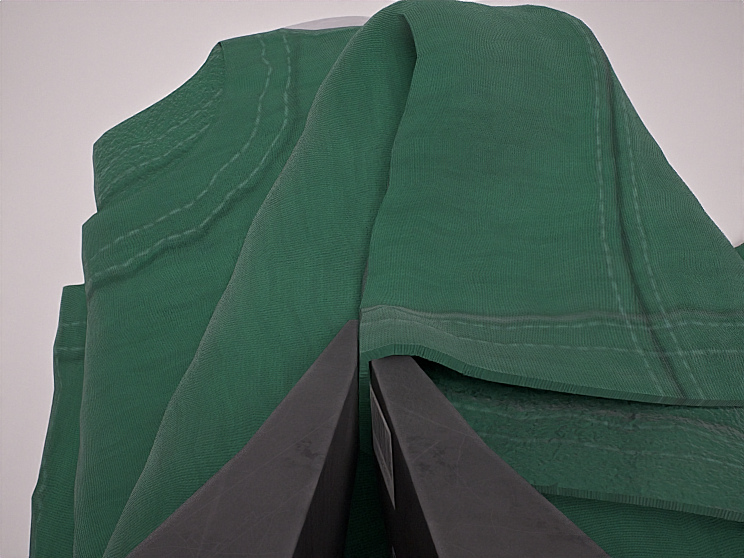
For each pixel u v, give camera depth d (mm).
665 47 190
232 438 104
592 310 110
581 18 194
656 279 114
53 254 159
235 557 58
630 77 185
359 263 118
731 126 179
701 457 96
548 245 118
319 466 70
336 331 115
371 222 119
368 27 123
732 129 179
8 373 147
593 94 126
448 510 64
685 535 117
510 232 118
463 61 112
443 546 59
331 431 77
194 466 102
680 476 93
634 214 120
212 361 112
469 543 59
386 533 94
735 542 116
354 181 120
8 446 141
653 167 125
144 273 134
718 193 171
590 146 124
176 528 61
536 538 60
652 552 115
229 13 192
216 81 154
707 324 109
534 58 122
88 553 120
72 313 146
